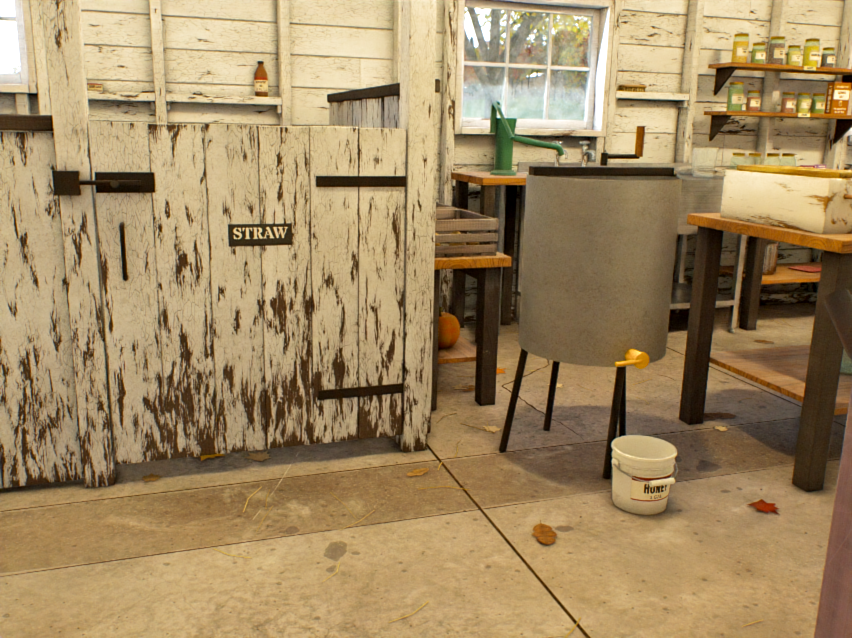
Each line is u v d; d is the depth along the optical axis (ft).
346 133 8.346
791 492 8.601
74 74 7.414
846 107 16.911
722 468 9.187
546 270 8.317
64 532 7.438
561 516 7.953
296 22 13.760
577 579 6.843
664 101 16.440
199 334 8.335
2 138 7.437
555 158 15.322
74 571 6.796
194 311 8.264
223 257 8.233
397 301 8.955
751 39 16.716
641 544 7.447
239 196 8.145
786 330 15.737
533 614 6.335
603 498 8.363
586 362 8.267
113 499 8.105
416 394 9.286
